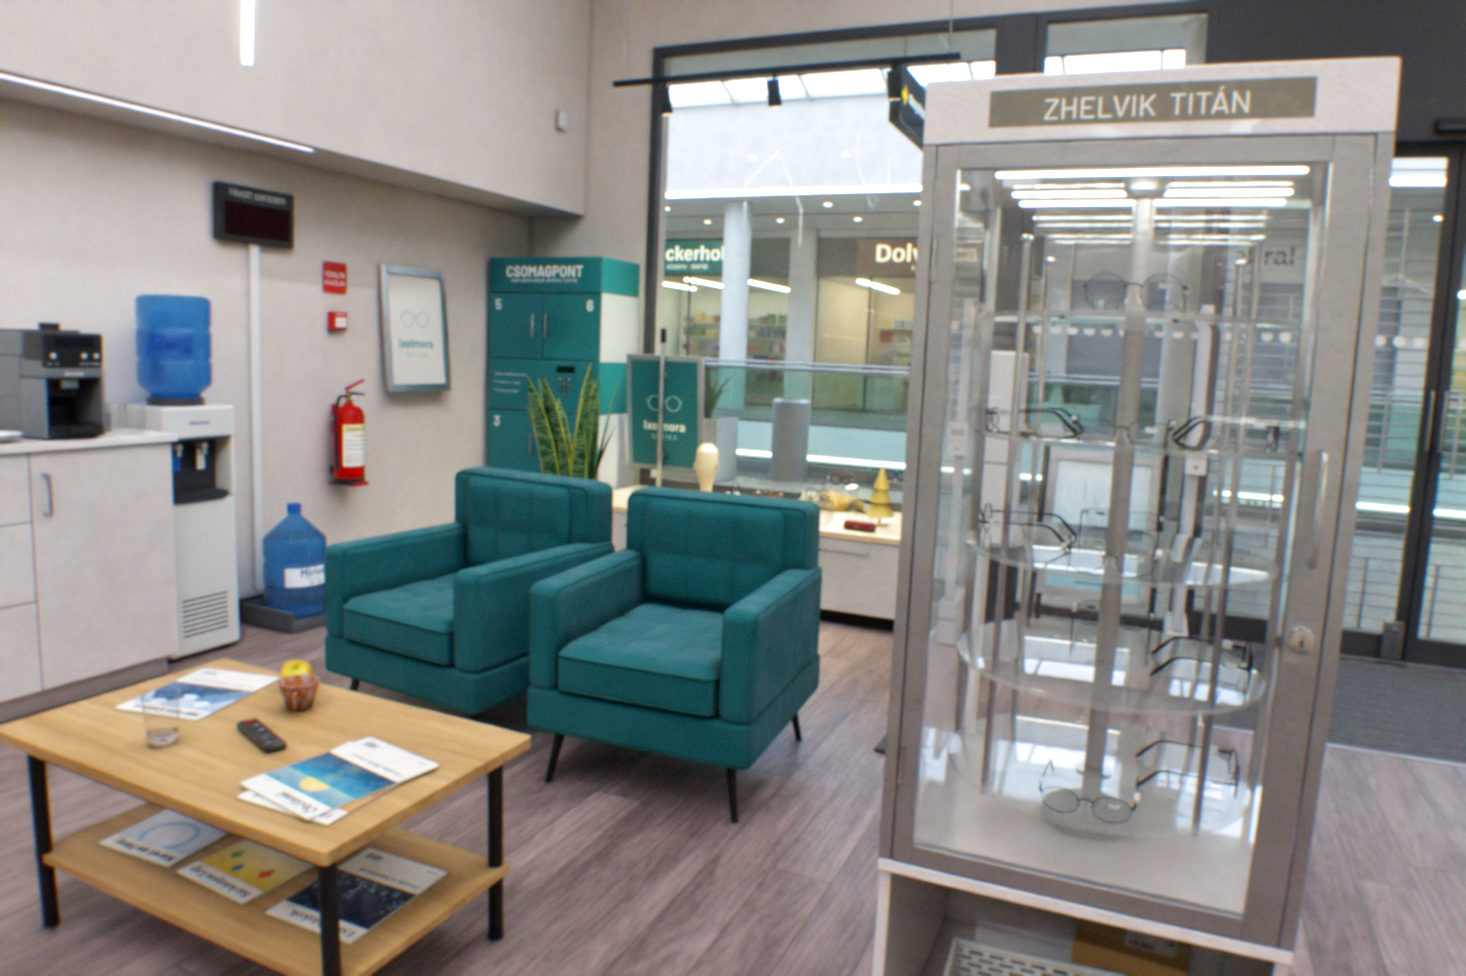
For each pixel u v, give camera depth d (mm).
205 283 3961
